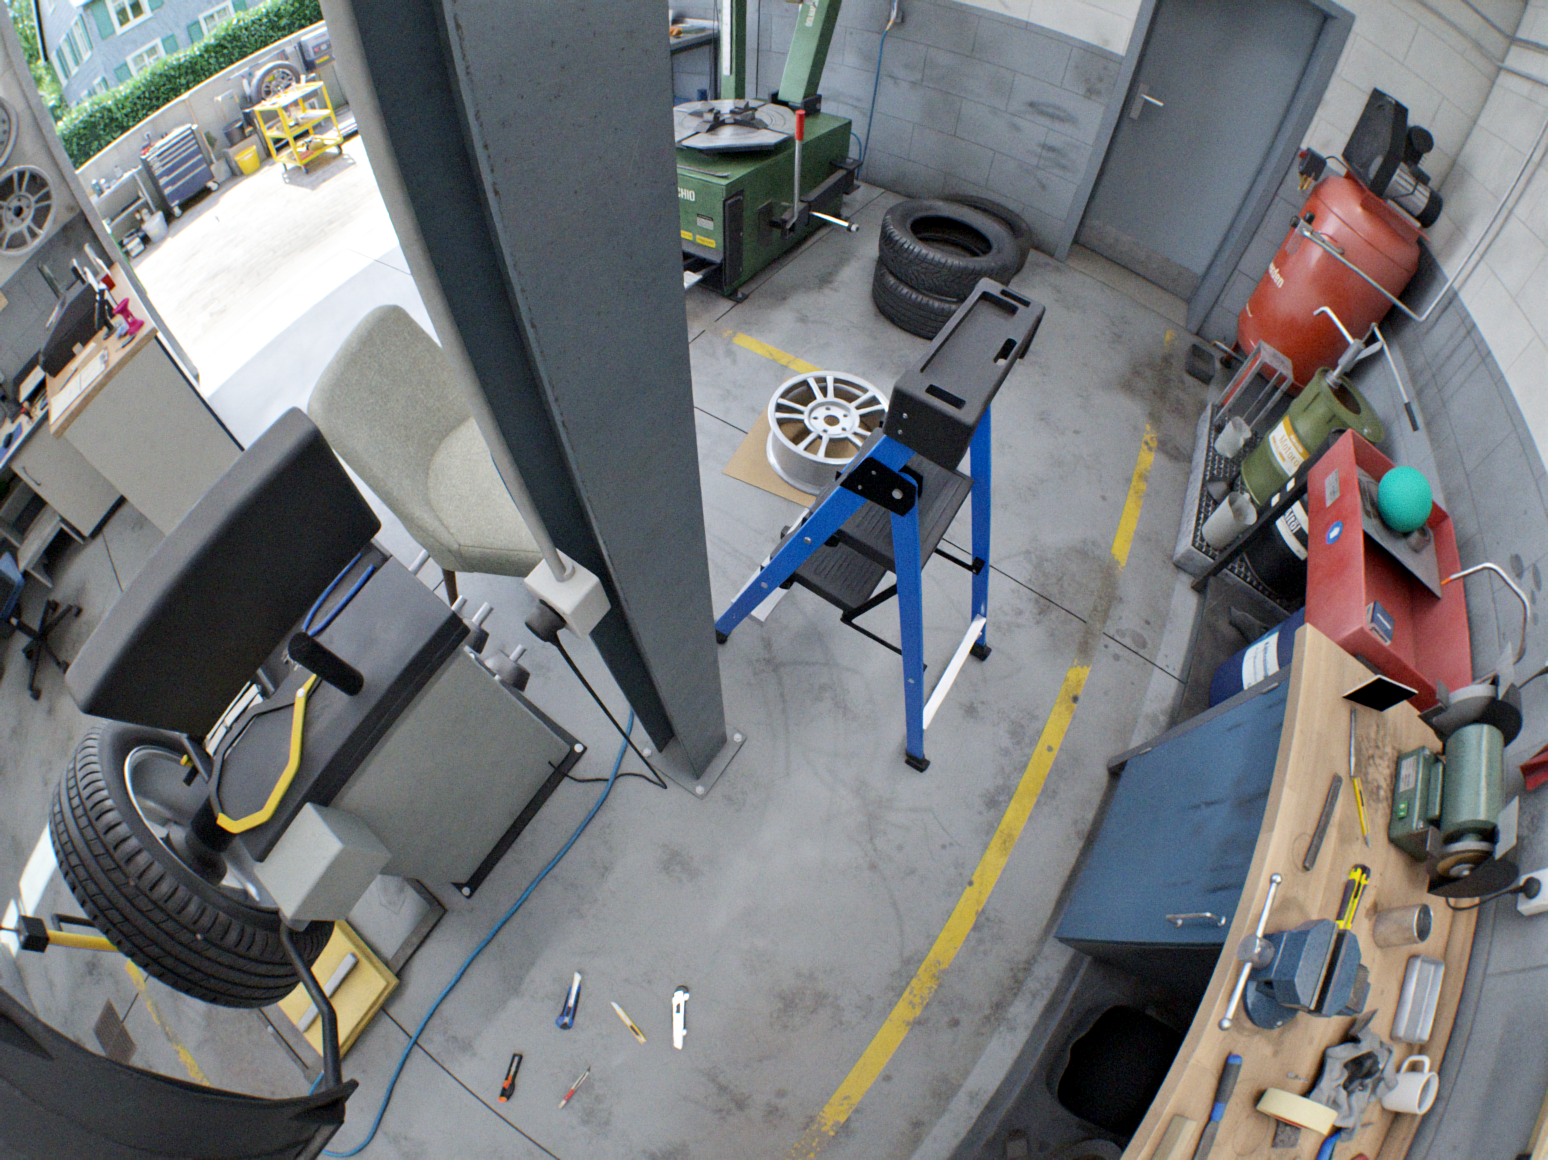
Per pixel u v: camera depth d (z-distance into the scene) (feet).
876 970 4.447
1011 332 2.701
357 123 0.691
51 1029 0.482
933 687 5.791
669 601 2.461
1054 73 7.244
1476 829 1.555
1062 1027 3.667
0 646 5.054
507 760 4.290
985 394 2.461
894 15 7.737
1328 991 1.418
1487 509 2.994
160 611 1.401
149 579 1.384
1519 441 2.615
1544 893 1.095
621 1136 3.573
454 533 4.699
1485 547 2.931
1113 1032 3.533
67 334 3.981
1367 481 3.872
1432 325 4.373
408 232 0.901
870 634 4.458
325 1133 1.219
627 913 4.650
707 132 7.242
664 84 0.955
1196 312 8.860
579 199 0.980
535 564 4.781
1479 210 3.186
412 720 3.024
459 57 0.611
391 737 2.908
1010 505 6.933
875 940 4.586
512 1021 4.051
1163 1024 3.371
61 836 1.494
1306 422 5.484
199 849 2.391
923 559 3.646
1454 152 3.517
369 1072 3.557
